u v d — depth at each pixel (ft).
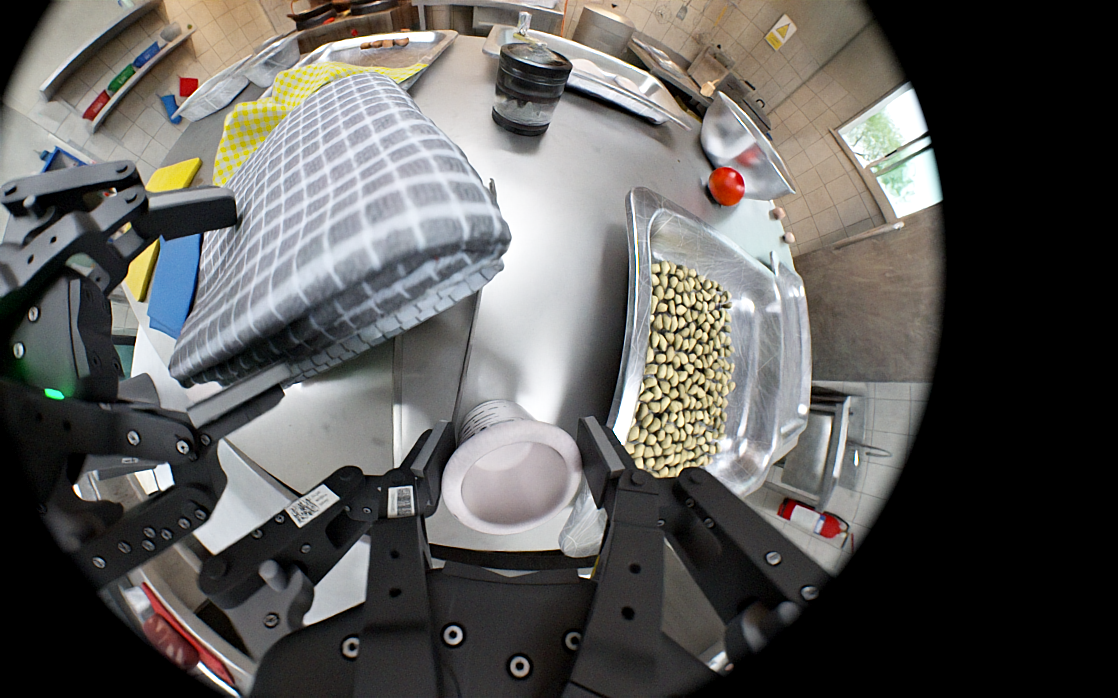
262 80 0.731
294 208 0.193
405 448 0.346
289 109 0.526
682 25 1.611
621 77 0.698
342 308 0.171
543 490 0.213
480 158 0.543
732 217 0.528
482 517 0.180
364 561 0.384
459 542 0.264
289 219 0.184
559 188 0.518
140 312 0.386
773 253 0.413
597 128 0.609
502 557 0.489
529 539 0.261
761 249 0.486
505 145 0.560
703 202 0.537
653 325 0.394
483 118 0.598
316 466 0.317
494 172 0.529
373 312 0.204
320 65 0.579
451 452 0.265
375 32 2.741
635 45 2.447
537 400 0.376
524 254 0.464
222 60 2.385
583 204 0.505
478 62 0.740
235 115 0.405
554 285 0.444
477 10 2.279
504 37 0.710
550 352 0.404
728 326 0.367
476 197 0.173
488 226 0.170
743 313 0.399
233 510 0.368
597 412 0.360
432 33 0.796
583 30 2.428
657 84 0.631
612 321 0.419
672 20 1.659
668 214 0.363
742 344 0.366
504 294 0.439
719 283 0.428
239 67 0.702
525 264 0.458
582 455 0.208
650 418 0.320
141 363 0.540
